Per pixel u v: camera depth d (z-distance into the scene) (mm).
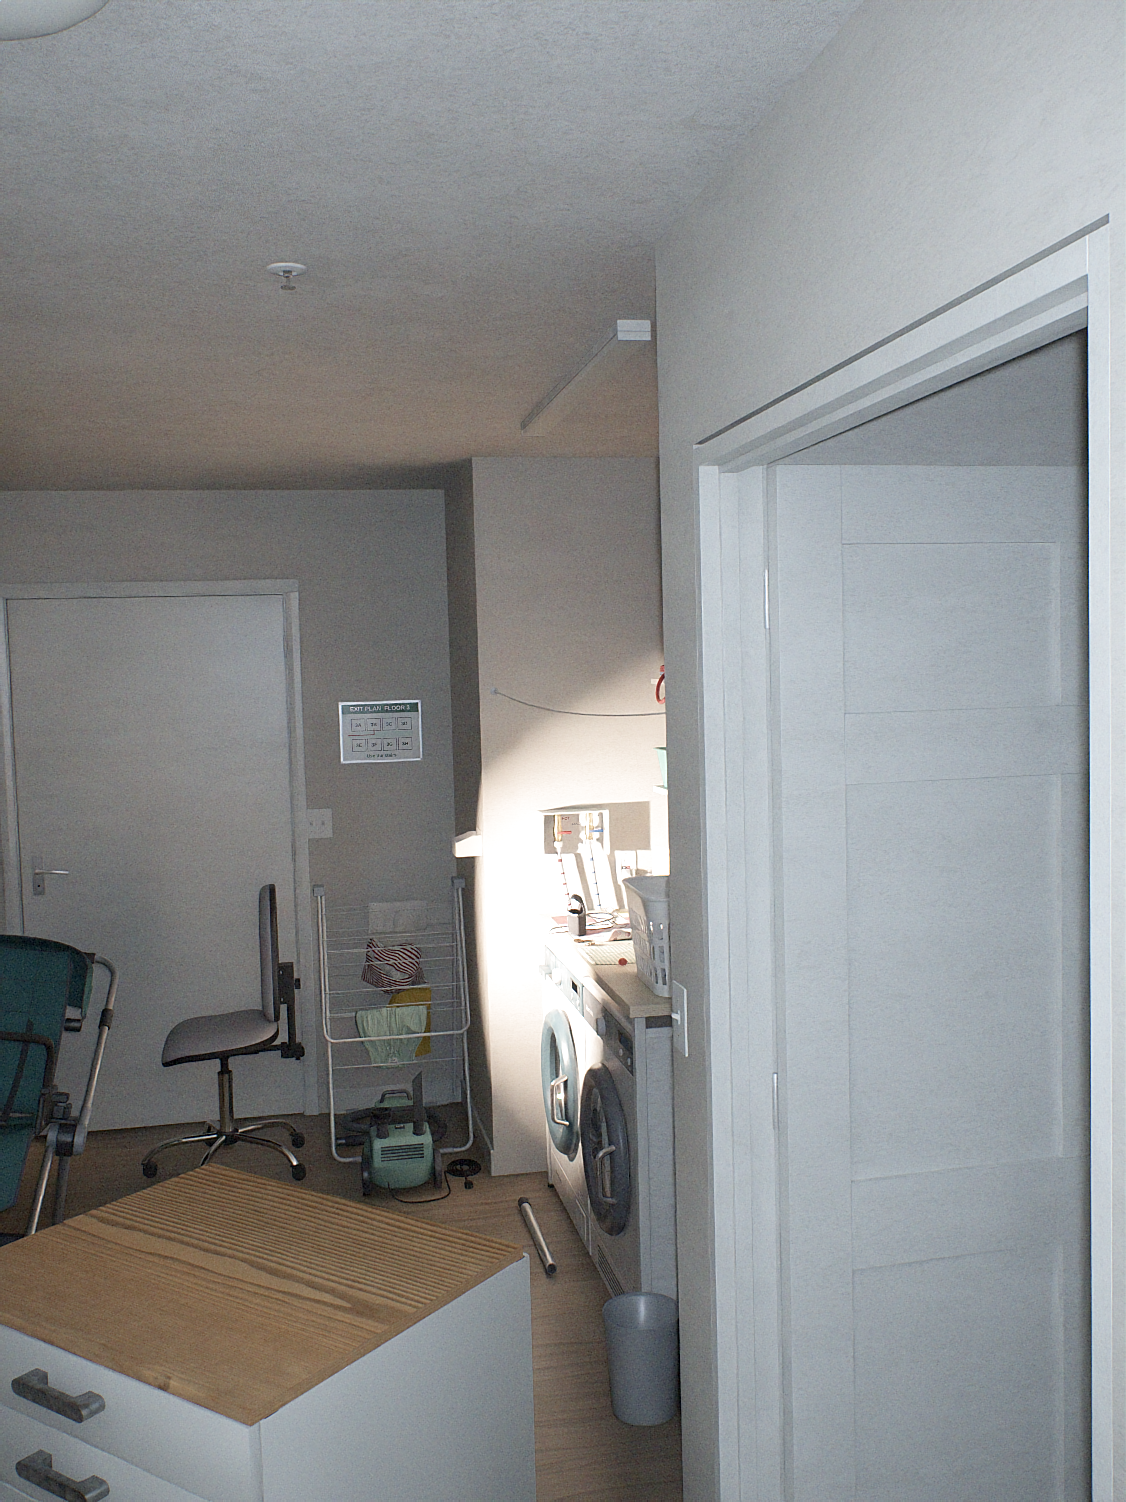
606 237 2264
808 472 2104
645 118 1772
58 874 5248
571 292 2595
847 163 1528
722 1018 2172
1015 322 1242
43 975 3964
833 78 1557
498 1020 4738
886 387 1522
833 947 2156
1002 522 2182
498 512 4640
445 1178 4741
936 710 2175
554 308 2709
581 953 3968
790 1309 2176
